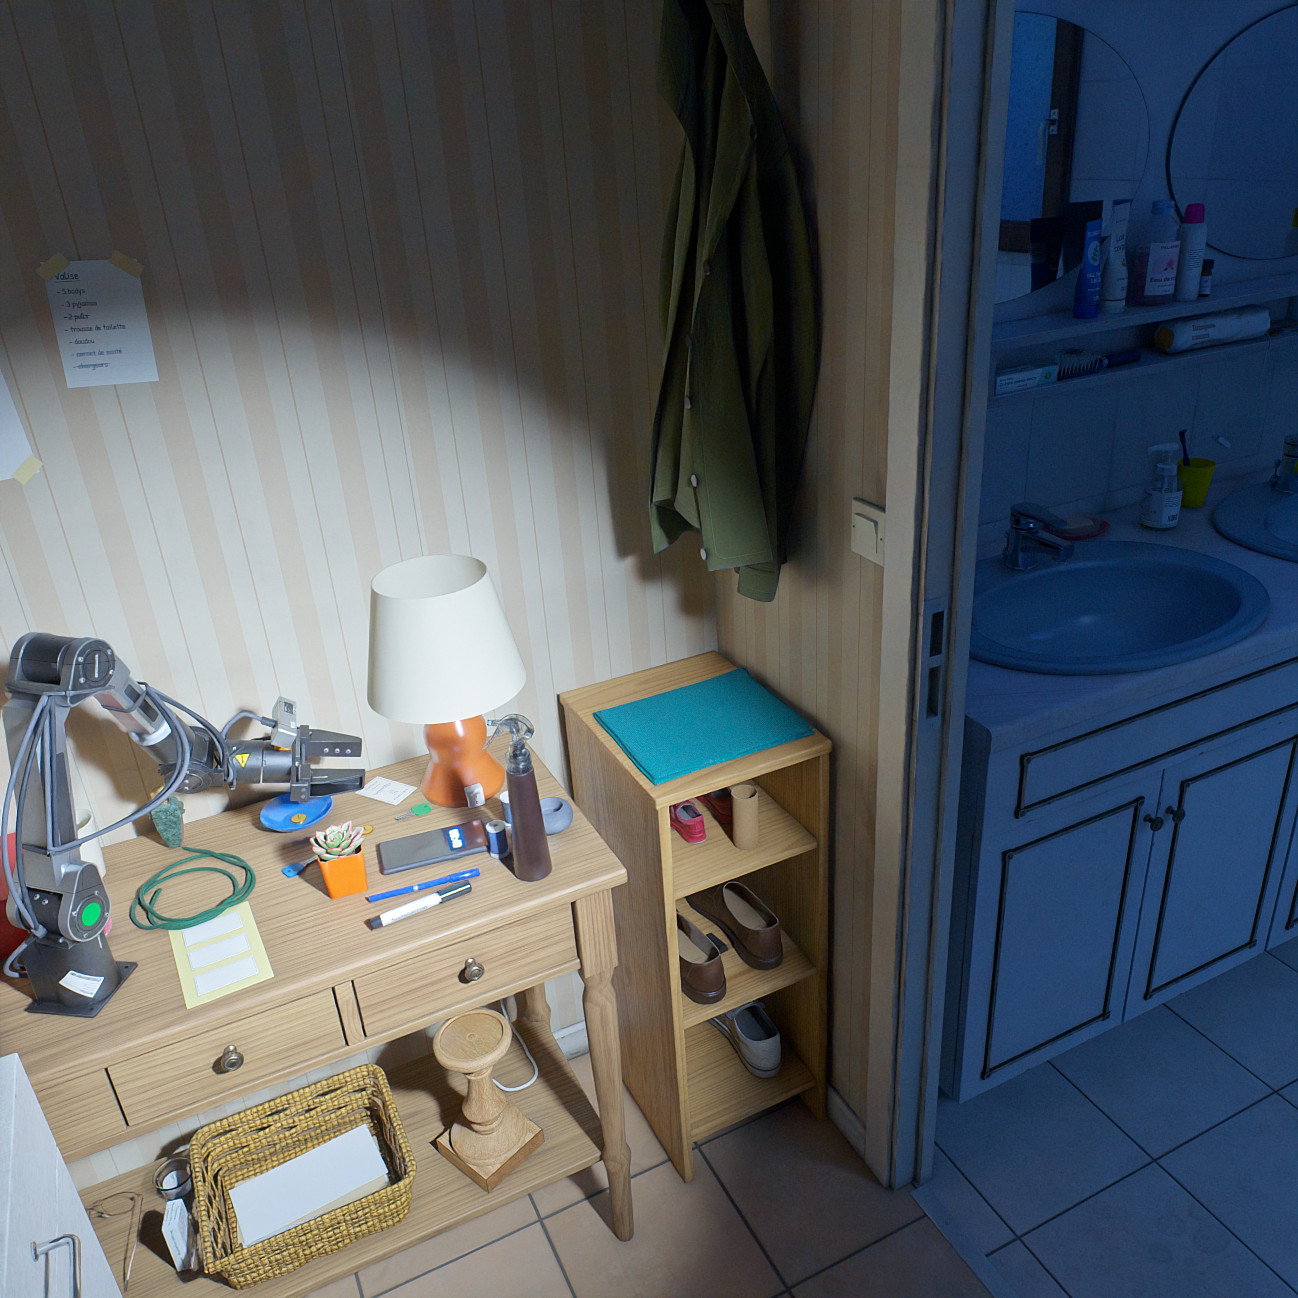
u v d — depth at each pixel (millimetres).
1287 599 1852
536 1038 1975
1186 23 1888
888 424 1345
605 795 1768
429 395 1575
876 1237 1794
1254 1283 1688
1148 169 1970
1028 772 1619
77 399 1382
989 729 1542
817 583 1608
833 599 1579
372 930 1393
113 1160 1819
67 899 1236
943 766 1512
